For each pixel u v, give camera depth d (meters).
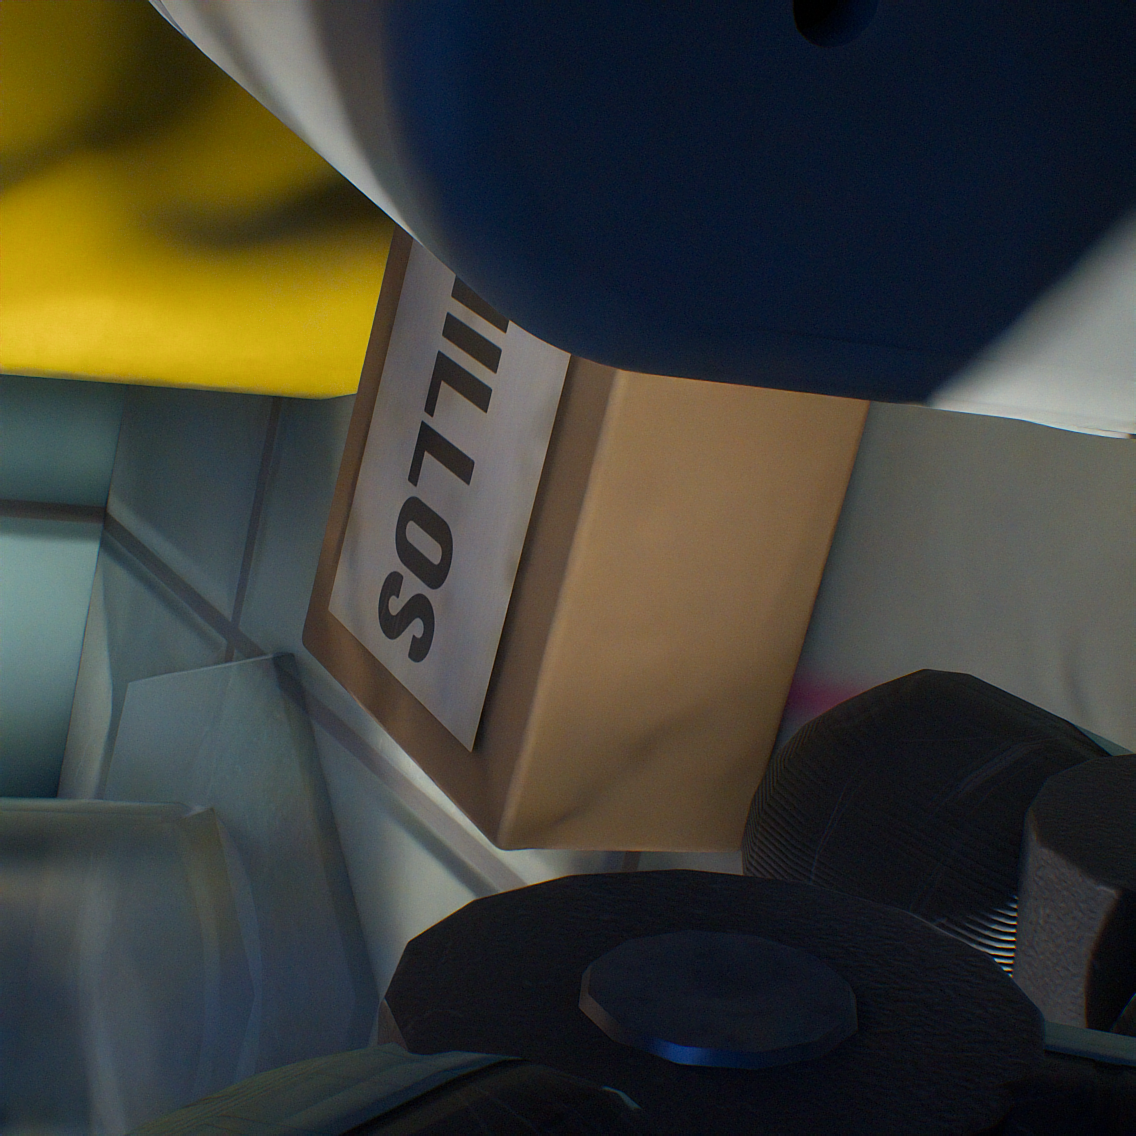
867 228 0.128
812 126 0.124
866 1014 0.093
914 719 0.164
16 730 0.435
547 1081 0.086
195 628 0.393
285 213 0.310
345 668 0.283
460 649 0.259
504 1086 0.085
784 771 0.168
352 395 0.352
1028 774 0.156
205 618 0.390
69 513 0.428
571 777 0.253
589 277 0.123
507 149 0.118
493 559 0.254
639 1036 0.090
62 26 0.288
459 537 0.261
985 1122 0.086
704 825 0.262
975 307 0.132
